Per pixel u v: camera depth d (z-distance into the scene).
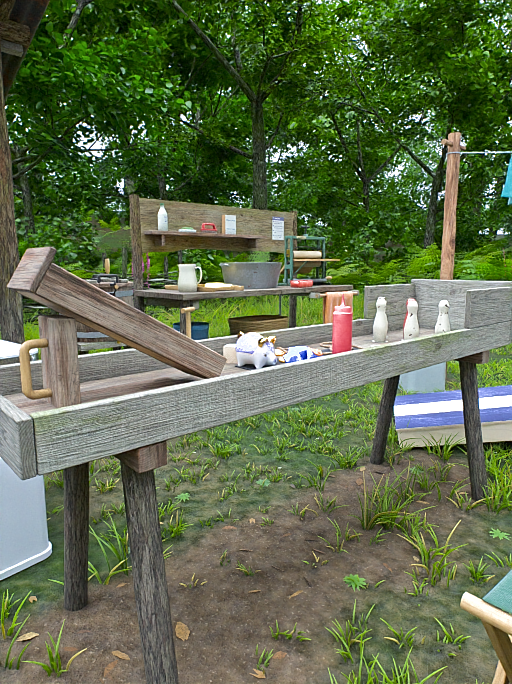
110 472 2.109
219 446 2.305
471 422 1.826
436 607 1.276
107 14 12.777
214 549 1.537
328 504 1.774
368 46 19.781
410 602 1.295
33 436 0.719
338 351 1.306
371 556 1.499
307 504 1.824
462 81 11.042
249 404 1.005
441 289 2.097
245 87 14.126
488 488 1.915
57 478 2.019
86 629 1.202
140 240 3.574
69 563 1.226
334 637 1.175
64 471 1.161
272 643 1.156
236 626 1.211
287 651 1.132
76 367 0.926
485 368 4.182
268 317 4.237
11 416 0.722
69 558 1.222
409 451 2.332
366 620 1.216
